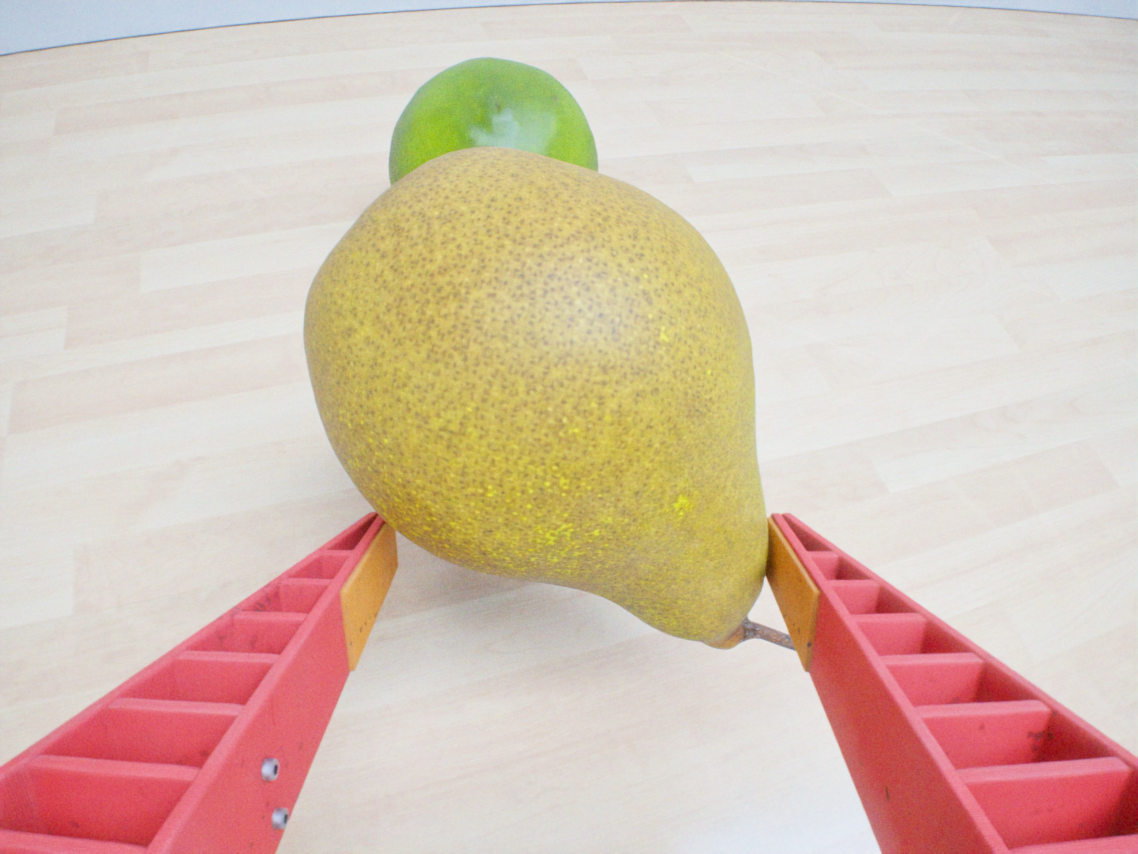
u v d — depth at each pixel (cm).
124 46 36.0
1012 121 41.5
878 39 45.3
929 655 10.4
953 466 26.2
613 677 20.6
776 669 21.2
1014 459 26.7
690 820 18.7
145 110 33.0
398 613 21.0
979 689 10.3
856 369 28.3
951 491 25.5
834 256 32.0
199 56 36.0
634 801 18.8
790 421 26.5
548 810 18.5
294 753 10.3
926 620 11.4
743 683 20.9
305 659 10.9
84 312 25.8
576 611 21.6
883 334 29.6
